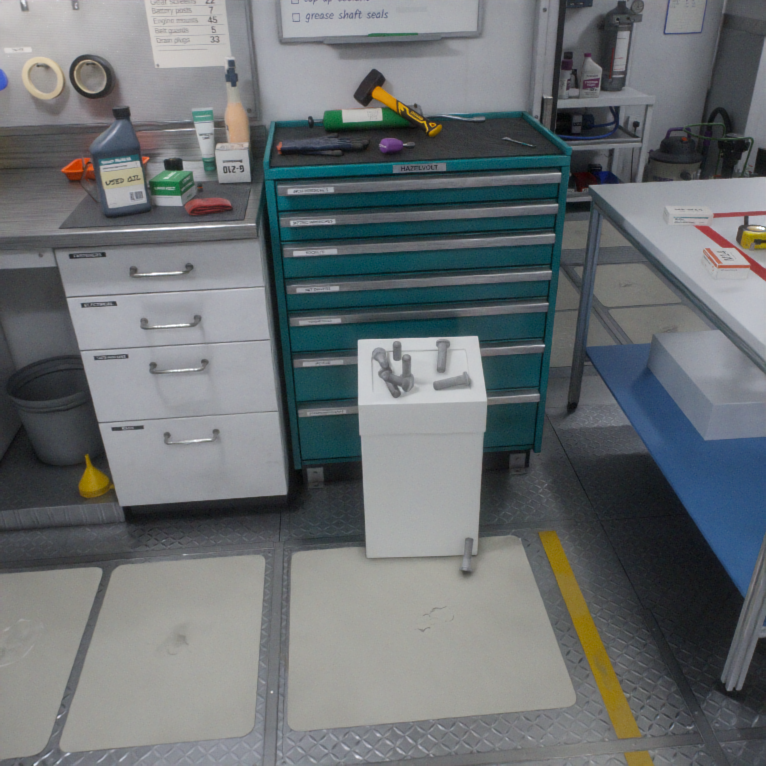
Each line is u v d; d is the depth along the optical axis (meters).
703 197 2.202
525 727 1.624
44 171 2.170
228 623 1.886
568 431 2.577
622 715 1.641
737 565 1.704
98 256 1.786
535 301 2.054
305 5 2.063
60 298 2.418
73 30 2.038
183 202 1.852
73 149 2.192
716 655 1.773
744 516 1.844
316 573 2.027
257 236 1.750
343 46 2.130
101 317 1.864
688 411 2.208
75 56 2.069
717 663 1.754
